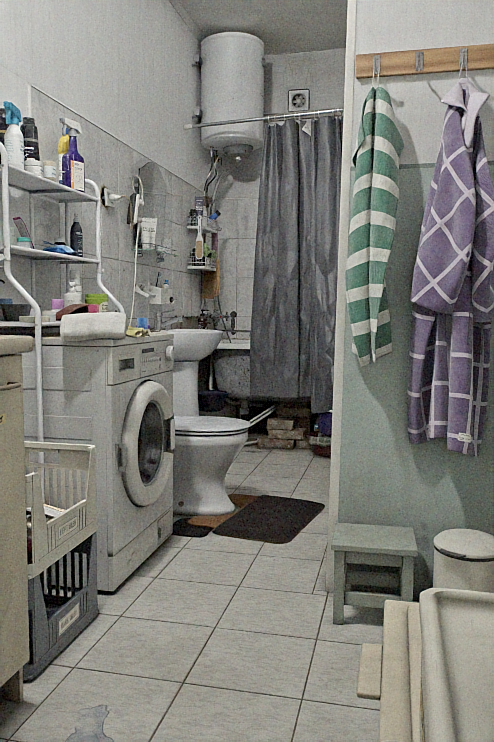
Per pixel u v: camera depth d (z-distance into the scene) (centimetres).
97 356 210.7
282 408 468.6
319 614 205.5
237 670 173.1
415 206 205.4
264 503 319.8
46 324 214.6
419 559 214.6
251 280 512.9
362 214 199.3
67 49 284.3
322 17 433.8
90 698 160.2
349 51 205.7
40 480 205.1
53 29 272.6
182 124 435.8
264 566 243.9
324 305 418.2
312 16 432.4
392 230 196.2
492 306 193.3
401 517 214.8
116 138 333.2
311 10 423.8
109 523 214.8
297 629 195.7
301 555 255.2
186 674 171.1
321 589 224.0
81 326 207.4
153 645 185.8
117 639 189.1
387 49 203.3
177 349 358.6
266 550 260.4
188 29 442.6
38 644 168.6
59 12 276.9
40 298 266.5
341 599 197.8
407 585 193.6
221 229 468.4
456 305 195.8
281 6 418.5
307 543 268.5
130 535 229.2
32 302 210.1
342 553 196.5
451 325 201.2
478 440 203.8
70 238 269.3
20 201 252.3
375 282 196.9
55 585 225.8
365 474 216.2
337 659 179.0
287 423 452.5
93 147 308.7
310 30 453.9
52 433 216.6
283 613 206.0
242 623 199.3
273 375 439.4
